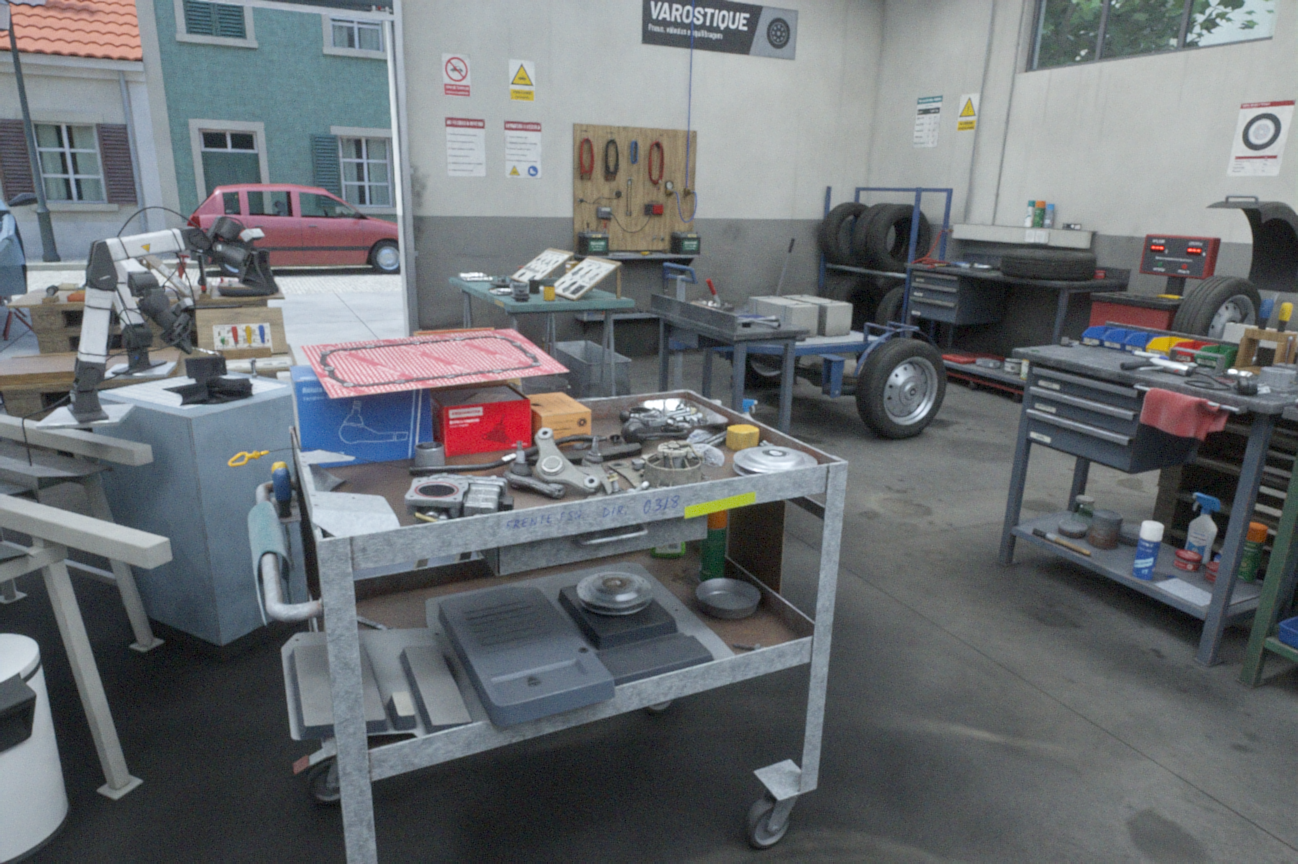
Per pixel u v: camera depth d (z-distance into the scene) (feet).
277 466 5.530
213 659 8.333
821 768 6.968
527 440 5.943
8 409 12.952
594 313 23.108
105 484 8.506
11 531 11.211
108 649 8.464
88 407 7.317
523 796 6.563
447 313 21.302
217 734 7.207
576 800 6.534
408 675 5.120
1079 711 7.834
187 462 7.730
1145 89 17.972
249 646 8.517
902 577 10.503
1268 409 7.700
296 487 5.732
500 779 6.745
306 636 5.378
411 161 19.958
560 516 4.472
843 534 11.791
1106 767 7.067
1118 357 9.795
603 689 4.803
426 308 21.033
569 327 22.888
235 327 14.962
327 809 6.376
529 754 7.051
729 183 23.902
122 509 8.466
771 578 6.322
